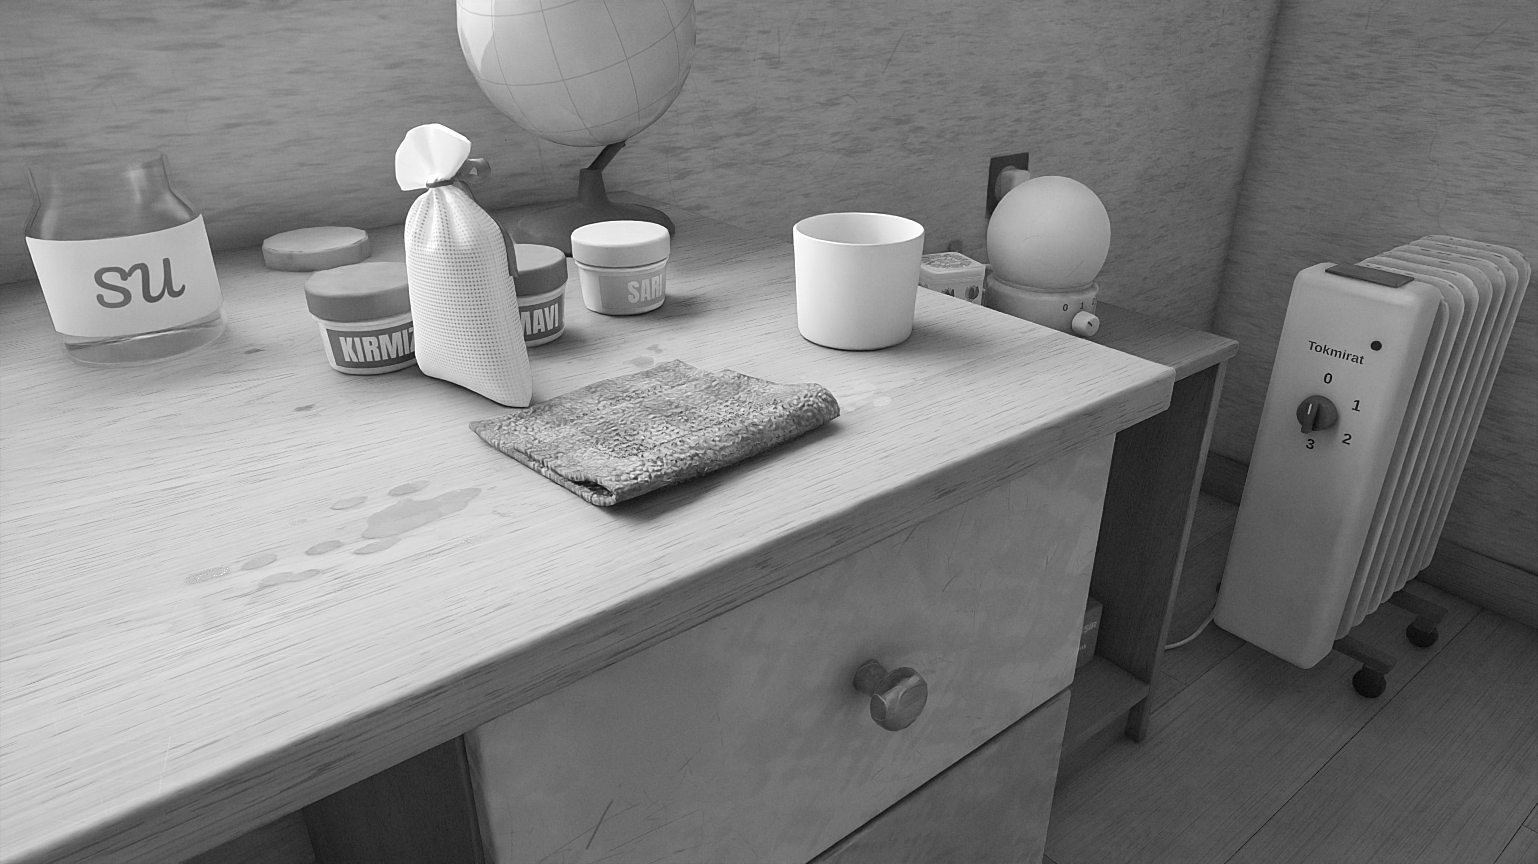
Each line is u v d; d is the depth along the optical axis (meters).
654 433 0.445
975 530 0.504
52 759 0.272
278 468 0.427
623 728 0.392
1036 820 0.679
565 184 0.905
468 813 0.382
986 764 0.602
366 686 0.300
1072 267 1.009
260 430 0.461
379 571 0.356
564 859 0.397
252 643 0.319
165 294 0.520
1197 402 1.095
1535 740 1.306
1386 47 1.474
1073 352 0.556
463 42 0.681
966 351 0.557
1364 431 1.155
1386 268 1.215
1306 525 1.241
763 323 0.598
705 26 0.939
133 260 0.505
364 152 0.787
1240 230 1.721
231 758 0.273
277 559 0.363
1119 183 1.462
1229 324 1.783
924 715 0.536
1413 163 1.487
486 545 0.372
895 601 0.481
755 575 0.377
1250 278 1.730
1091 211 1.003
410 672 0.306
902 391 0.505
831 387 0.509
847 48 1.056
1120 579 1.245
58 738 0.280
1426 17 1.425
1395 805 1.205
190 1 0.682
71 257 0.495
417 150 0.464
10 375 0.520
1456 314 1.167
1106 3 1.301
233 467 0.428
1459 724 1.333
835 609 0.453
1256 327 1.745
